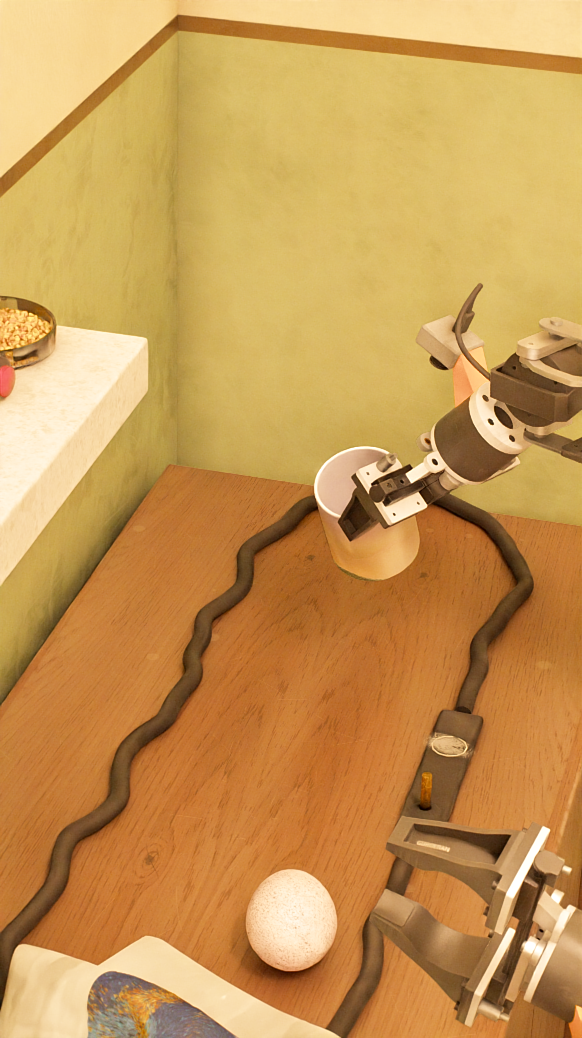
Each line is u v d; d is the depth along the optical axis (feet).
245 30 6.585
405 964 5.019
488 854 3.997
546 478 6.998
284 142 6.714
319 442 7.145
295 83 6.621
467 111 6.525
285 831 5.422
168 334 7.008
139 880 5.248
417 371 6.944
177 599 6.320
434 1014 4.881
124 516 6.848
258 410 7.149
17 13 5.413
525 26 6.370
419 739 5.766
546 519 7.063
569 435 6.911
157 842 5.373
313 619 6.248
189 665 5.956
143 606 6.284
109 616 6.234
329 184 6.738
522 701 5.926
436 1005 4.906
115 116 6.213
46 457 4.480
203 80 6.690
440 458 5.538
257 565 6.491
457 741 5.705
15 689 5.914
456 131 6.561
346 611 6.288
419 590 6.395
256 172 6.781
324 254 6.846
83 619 6.217
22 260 5.688
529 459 6.983
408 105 6.562
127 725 5.786
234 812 5.482
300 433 7.148
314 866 5.310
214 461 7.276
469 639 6.180
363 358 6.971
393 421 7.044
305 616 6.260
